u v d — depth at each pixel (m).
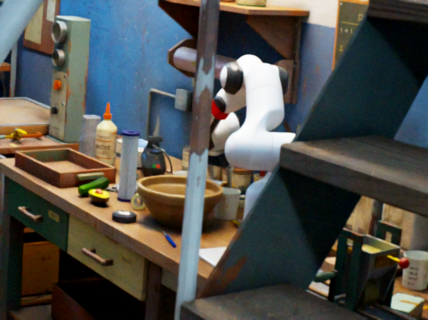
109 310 3.999
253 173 3.806
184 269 1.299
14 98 5.100
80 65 4.330
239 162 2.740
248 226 1.350
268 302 1.311
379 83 1.453
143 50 4.519
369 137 1.433
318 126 1.396
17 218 3.801
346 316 1.264
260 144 2.734
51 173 3.603
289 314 1.267
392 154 1.314
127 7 4.645
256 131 2.760
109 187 3.626
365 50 1.429
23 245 3.940
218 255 2.851
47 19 5.354
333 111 1.408
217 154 3.471
